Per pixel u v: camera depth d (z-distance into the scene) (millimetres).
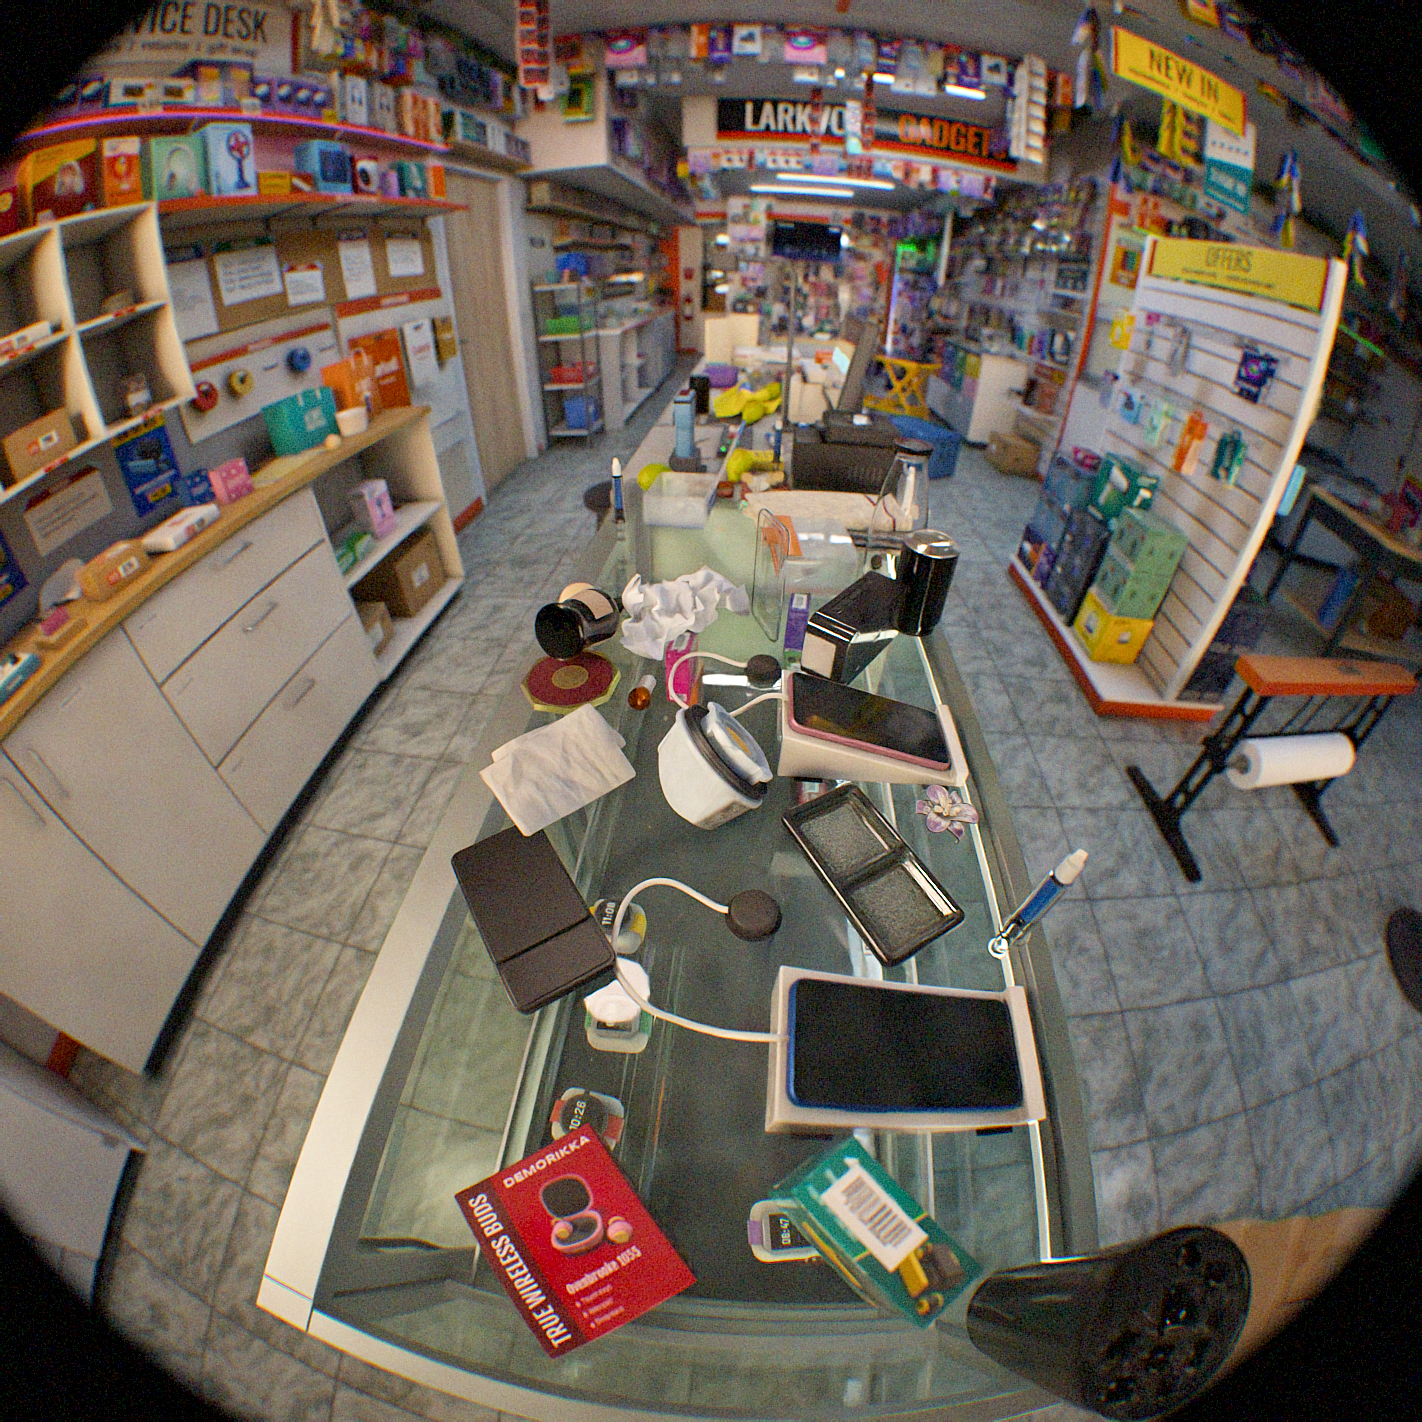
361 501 1840
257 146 1089
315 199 1249
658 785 1047
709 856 928
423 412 1938
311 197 1229
